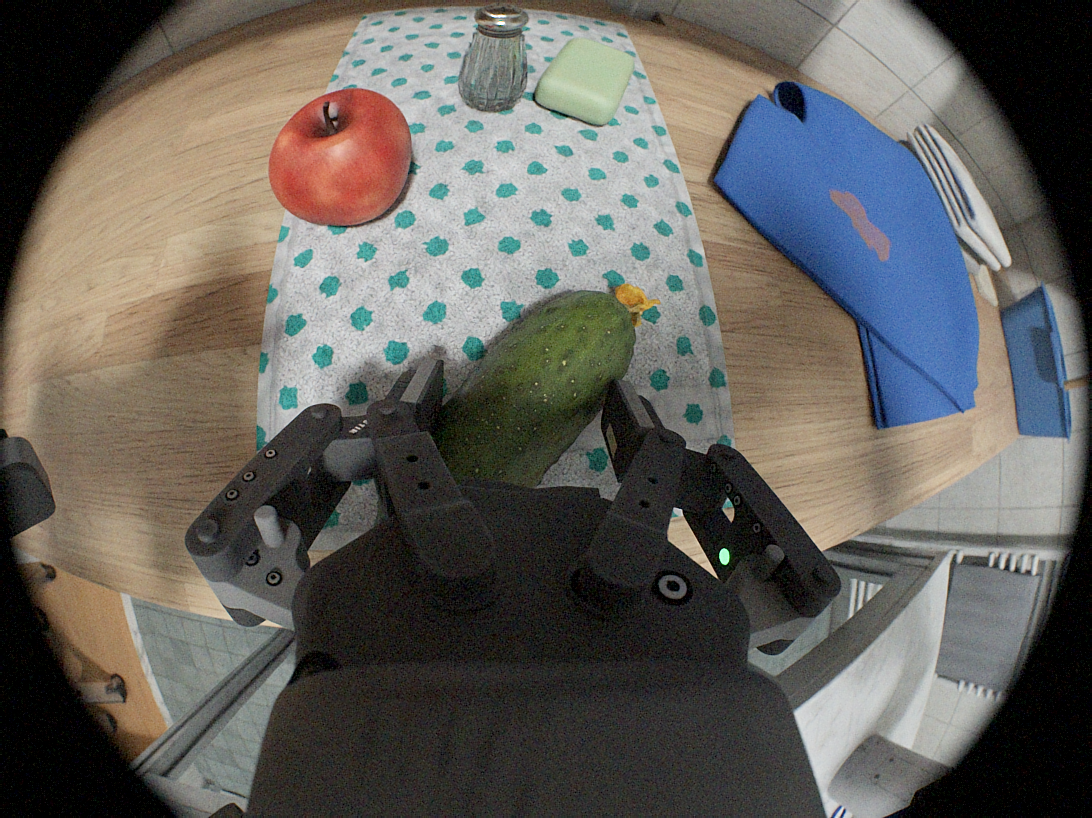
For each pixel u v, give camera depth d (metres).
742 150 0.225
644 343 0.196
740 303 0.217
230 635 0.830
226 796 0.139
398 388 0.124
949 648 0.552
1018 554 0.410
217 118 0.170
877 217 0.250
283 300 0.165
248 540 0.059
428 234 0.183
